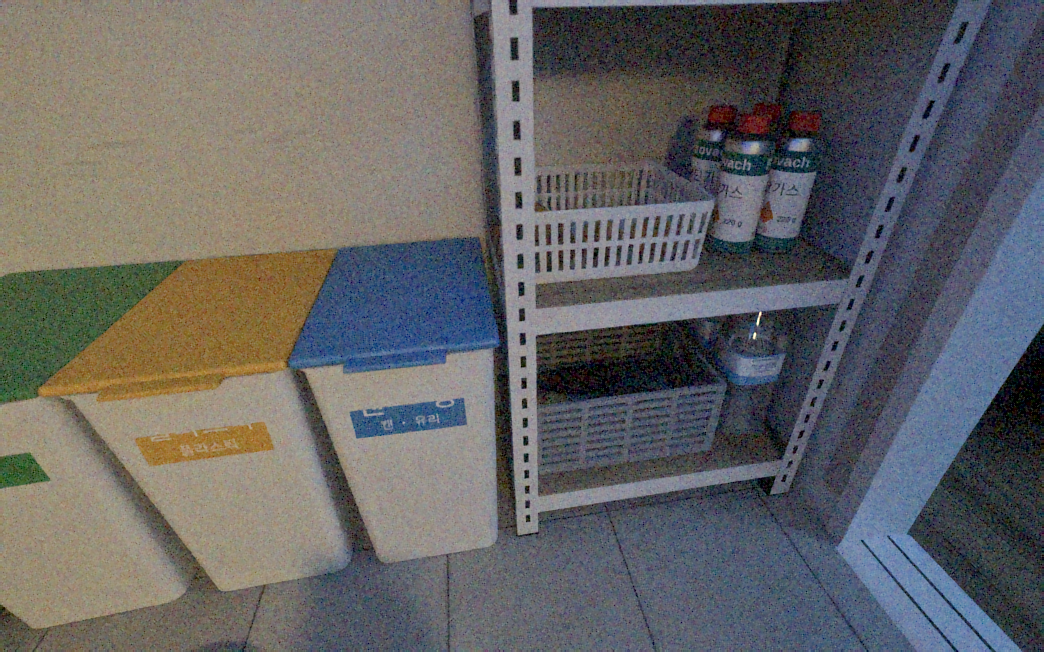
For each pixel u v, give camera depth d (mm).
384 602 756
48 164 749
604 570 795
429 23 734
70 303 685
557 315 625
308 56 730
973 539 840
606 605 747
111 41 685
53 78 697
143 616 751
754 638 706
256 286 721
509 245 561
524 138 502
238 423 597
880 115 671
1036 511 888
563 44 779
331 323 625
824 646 697
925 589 759
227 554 725
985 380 657
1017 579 783
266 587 781
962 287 582
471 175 862
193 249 848
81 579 699
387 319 631
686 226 652
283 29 708
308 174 816
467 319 628
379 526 751
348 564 811
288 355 570
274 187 817
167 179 784
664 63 819
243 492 662
